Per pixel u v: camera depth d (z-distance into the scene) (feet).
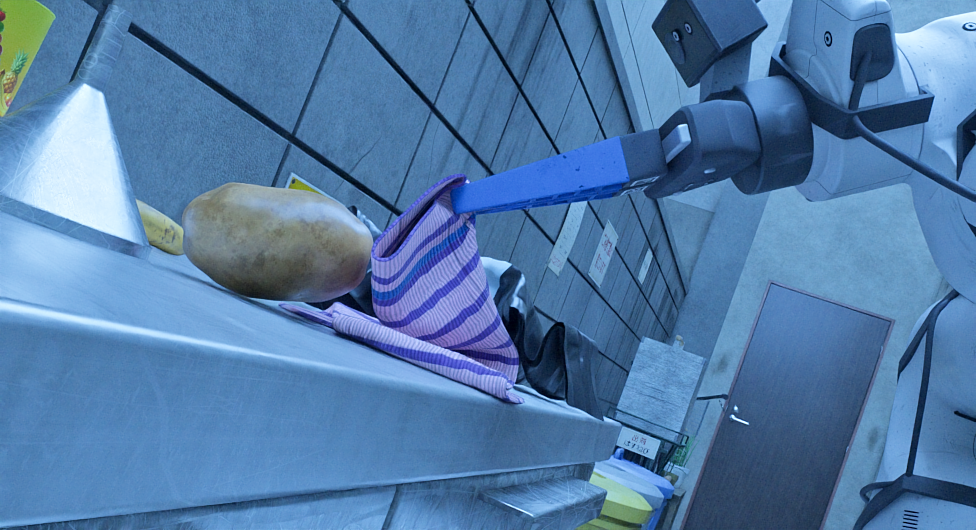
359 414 0.934
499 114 6.557
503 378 1.441
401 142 5.248
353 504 1.094
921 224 1.754
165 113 3.367
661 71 20.125
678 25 1.713
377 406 0.972
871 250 21.530
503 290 2.378
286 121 4.107
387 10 4.611
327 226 1.571
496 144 6.703
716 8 1.624
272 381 0.743
